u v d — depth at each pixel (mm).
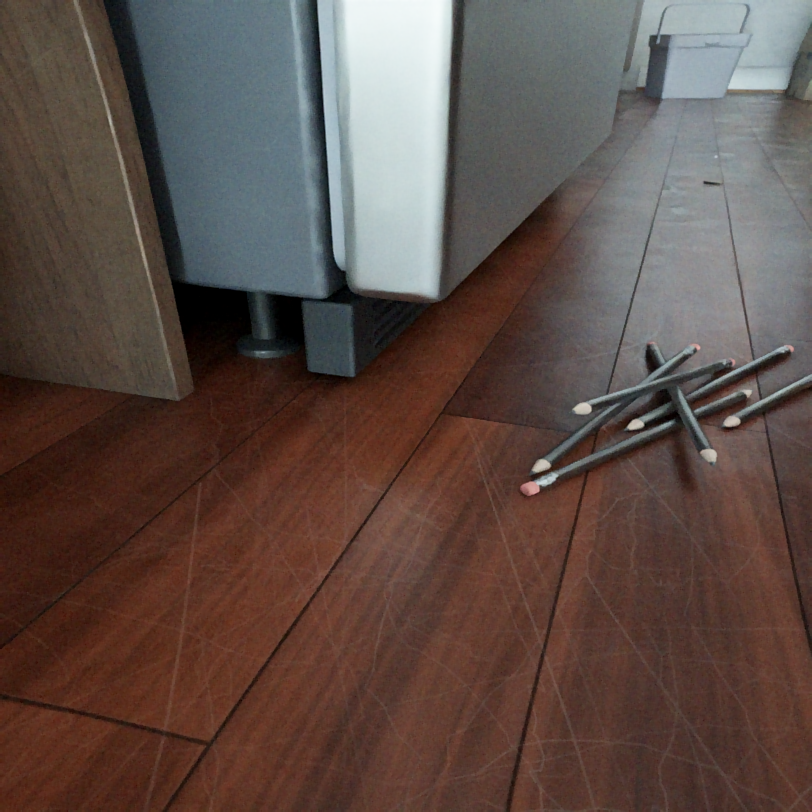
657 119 2051
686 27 3172
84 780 207
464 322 539
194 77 328
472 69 320
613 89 933
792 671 245
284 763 210
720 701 233
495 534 305
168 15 316
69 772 209
